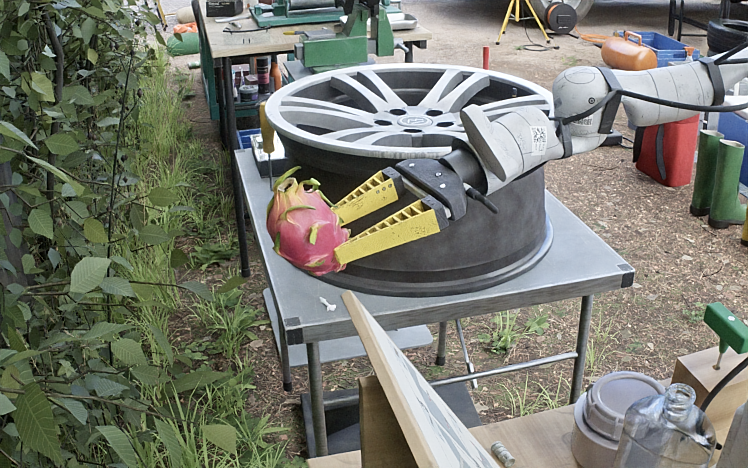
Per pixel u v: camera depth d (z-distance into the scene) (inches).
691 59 193.96
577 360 54.72
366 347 19.59
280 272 50.14
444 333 84.11
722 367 31.22
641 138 134.35
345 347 89.21
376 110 54.41
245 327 89.59
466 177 33.33
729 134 134.36
